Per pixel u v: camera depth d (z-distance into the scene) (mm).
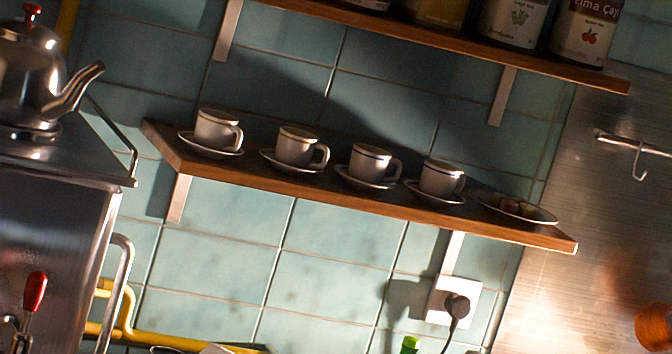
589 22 2867
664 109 3196
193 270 2986
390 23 2735
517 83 3091
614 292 3266
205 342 2987
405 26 2744
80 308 2496
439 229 3118
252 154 2855
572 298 3240
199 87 2903
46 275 2464
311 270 3058
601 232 3222
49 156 2449
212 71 2903
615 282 3261
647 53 3159
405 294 3130
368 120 3017
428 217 2846
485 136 3098
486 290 3182
